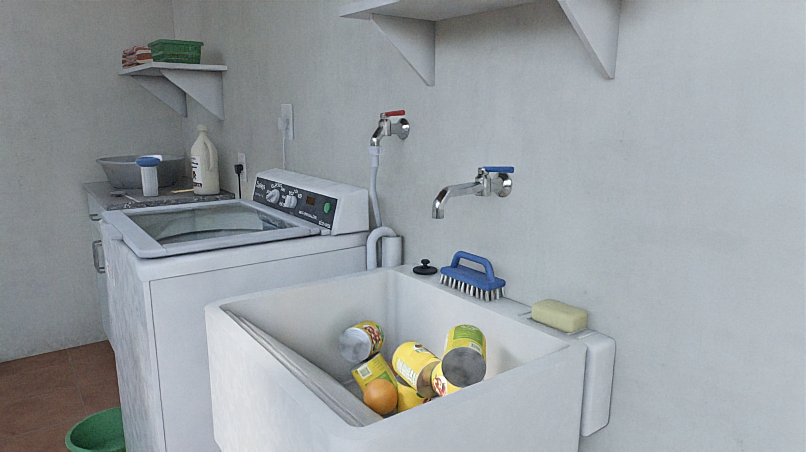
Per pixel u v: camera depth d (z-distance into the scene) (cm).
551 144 100.1
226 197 241.9
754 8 71.2
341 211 136.7
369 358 117.9
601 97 90.7
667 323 86.2
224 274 121.8
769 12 69.9
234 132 235.0
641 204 87.3
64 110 267.9
